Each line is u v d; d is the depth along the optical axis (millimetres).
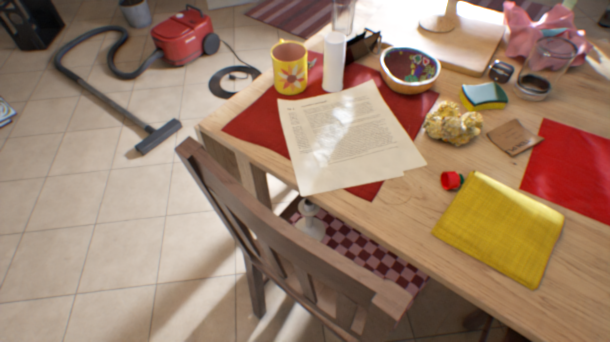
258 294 1113
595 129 771
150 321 1275
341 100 860
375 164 731
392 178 709
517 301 552
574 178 691
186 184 1657
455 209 650
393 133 784
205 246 1453
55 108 2037
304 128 803
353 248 934
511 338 785
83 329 1267
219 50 2345
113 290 1352
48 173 1732
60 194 1649
